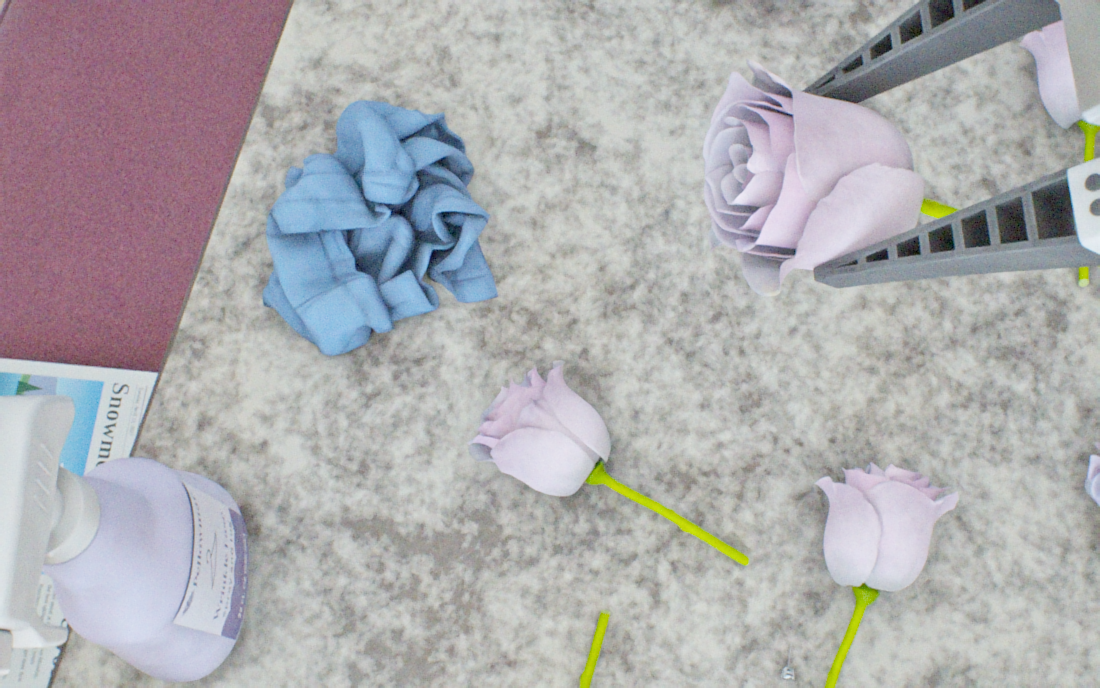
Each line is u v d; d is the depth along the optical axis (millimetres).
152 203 1261
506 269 728
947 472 693
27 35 1302
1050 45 720
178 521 556
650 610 674
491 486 693
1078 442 698
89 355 1209
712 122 395
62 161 1265
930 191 740
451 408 705
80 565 493
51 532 464
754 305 721
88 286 1232
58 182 1260
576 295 723
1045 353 712
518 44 768
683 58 765
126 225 1253
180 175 1267
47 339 1214
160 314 1229
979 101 756
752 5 775
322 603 676
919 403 704
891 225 375
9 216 1248
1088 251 324
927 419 702
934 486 691
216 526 604
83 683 665
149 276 1240
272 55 773
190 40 1305
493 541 684
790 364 711
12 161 1265
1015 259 340
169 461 698
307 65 765
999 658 666
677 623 672
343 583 679
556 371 662
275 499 691
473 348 715
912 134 750
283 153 749
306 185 675
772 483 692
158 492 554
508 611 674
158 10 1312
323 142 751
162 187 1265
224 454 699
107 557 501
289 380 710
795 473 694
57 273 1235
